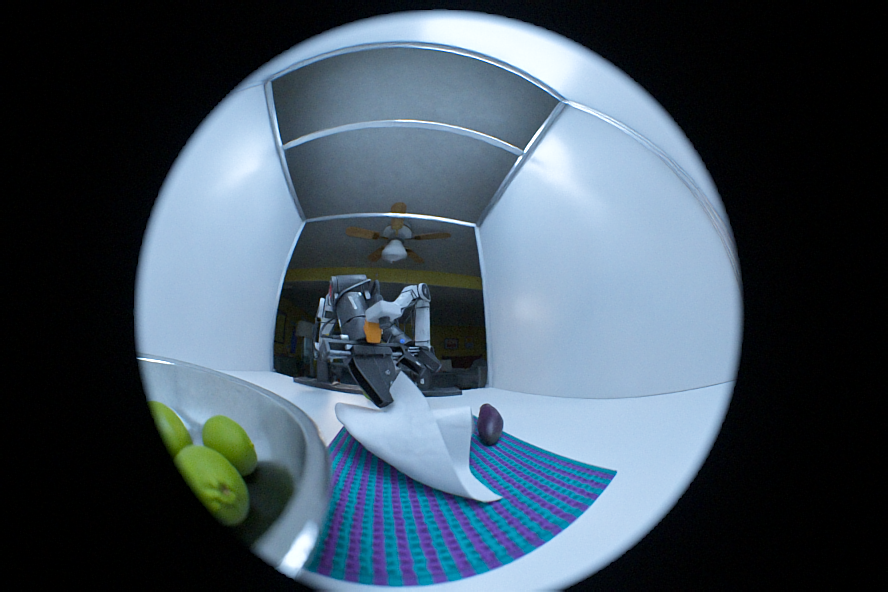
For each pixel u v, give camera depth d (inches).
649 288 5.65
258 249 17.07
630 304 8.16
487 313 36.65
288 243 28.12
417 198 54.11
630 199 5.03
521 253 26.23
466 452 6.33
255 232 14.56
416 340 30.09
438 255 93.30
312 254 78.72
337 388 23.18
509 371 28.18
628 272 8.10
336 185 40.66
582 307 14.78
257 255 17.23
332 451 6.02
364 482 4.11
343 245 77.01
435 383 75.77
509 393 24.90
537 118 15.10
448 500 3.49
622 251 8.41
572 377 15.00
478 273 113.34
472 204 56.95
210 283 5.82
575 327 15.73
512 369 27.42
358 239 74.45
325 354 7.36
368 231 59.58
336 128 11.24
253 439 2.25
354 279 12.00
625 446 2.10
